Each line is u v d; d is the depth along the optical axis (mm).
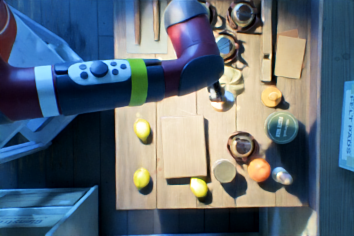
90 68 765
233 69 1457
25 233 1642
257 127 1481
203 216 2376
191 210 2369
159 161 1464
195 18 874
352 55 839
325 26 833
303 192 1505
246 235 2343
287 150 1493
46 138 2158
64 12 2269
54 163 2304
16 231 1639
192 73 815
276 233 2063
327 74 838
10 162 2288
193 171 1437
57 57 1435
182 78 809
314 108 1435
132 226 2351
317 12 1409
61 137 2300
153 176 1465
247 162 1485
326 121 842
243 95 1472
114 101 789
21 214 1815
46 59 1433
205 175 1442
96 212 2277
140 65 790
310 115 1476
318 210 856
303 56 1480
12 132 1437
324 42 834
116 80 774
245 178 1487
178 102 1458
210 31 878
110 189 2332
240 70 1467
